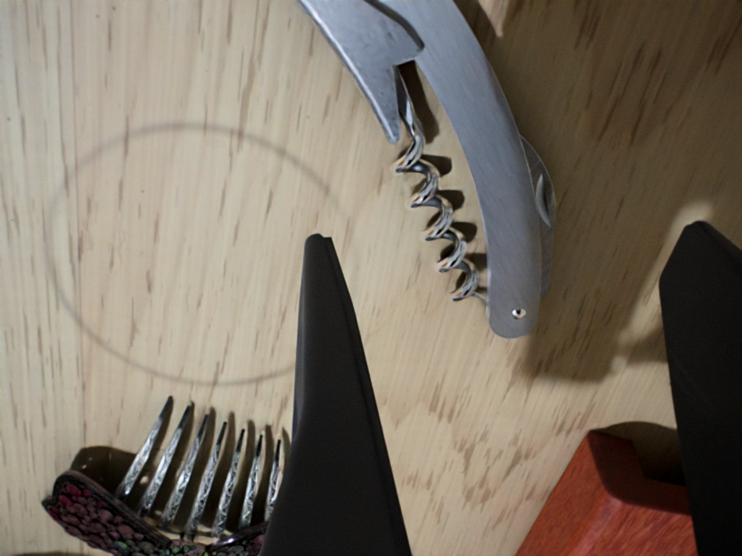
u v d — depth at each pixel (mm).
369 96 148
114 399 203
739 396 99
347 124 161
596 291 187
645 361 200
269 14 148
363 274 183
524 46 153
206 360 196
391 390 204
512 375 202
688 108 161
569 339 196
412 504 229
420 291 186
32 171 165
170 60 153
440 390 204
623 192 172
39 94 156
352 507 63
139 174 166
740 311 98
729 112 162
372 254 180
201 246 177
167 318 188
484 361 199
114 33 149
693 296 106
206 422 203
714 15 151
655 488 201
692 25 152
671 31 152
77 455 214
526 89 158
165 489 223
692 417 108
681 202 174
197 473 219
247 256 179
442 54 146
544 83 157
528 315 182
